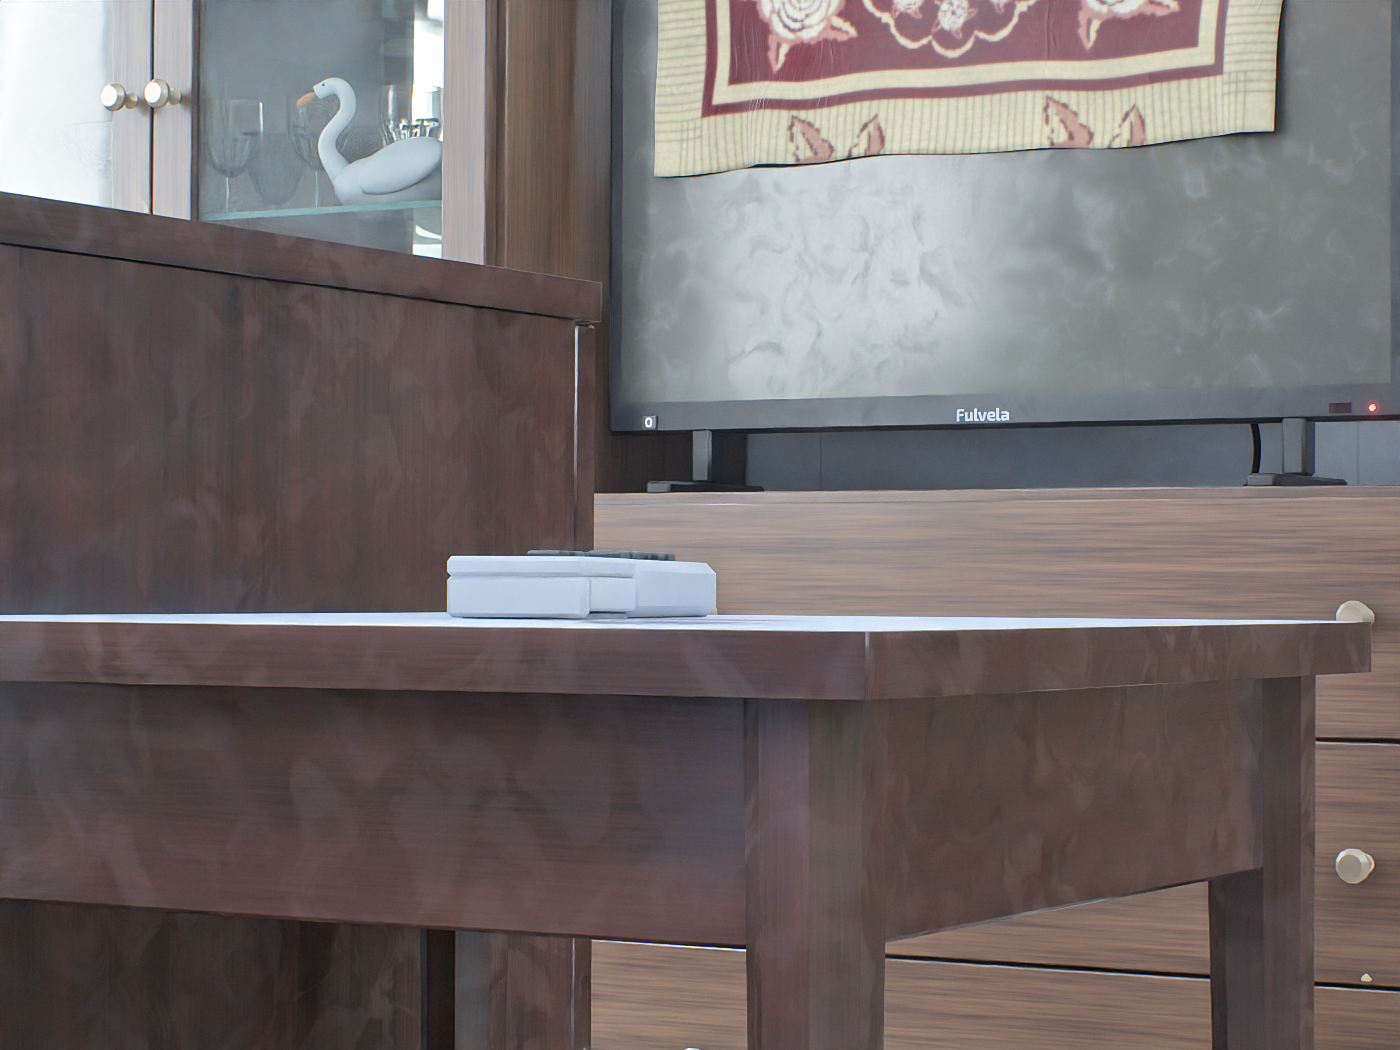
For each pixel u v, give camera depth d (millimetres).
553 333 1544
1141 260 2787
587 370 1571
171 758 1037
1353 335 2697
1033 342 2833
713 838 943
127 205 3122
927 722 979
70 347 1257
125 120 3124
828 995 918
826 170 2932
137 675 1014
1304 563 2559
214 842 1028
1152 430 3103
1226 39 2744
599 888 961
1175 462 3091
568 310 1553
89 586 1266
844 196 2923
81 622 1025
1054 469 3150
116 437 1279
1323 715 2550
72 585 1257
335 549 1399
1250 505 2581
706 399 2987
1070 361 2817
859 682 896
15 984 1229
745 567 2796
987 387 2853
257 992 1353
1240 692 1194
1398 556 2524
